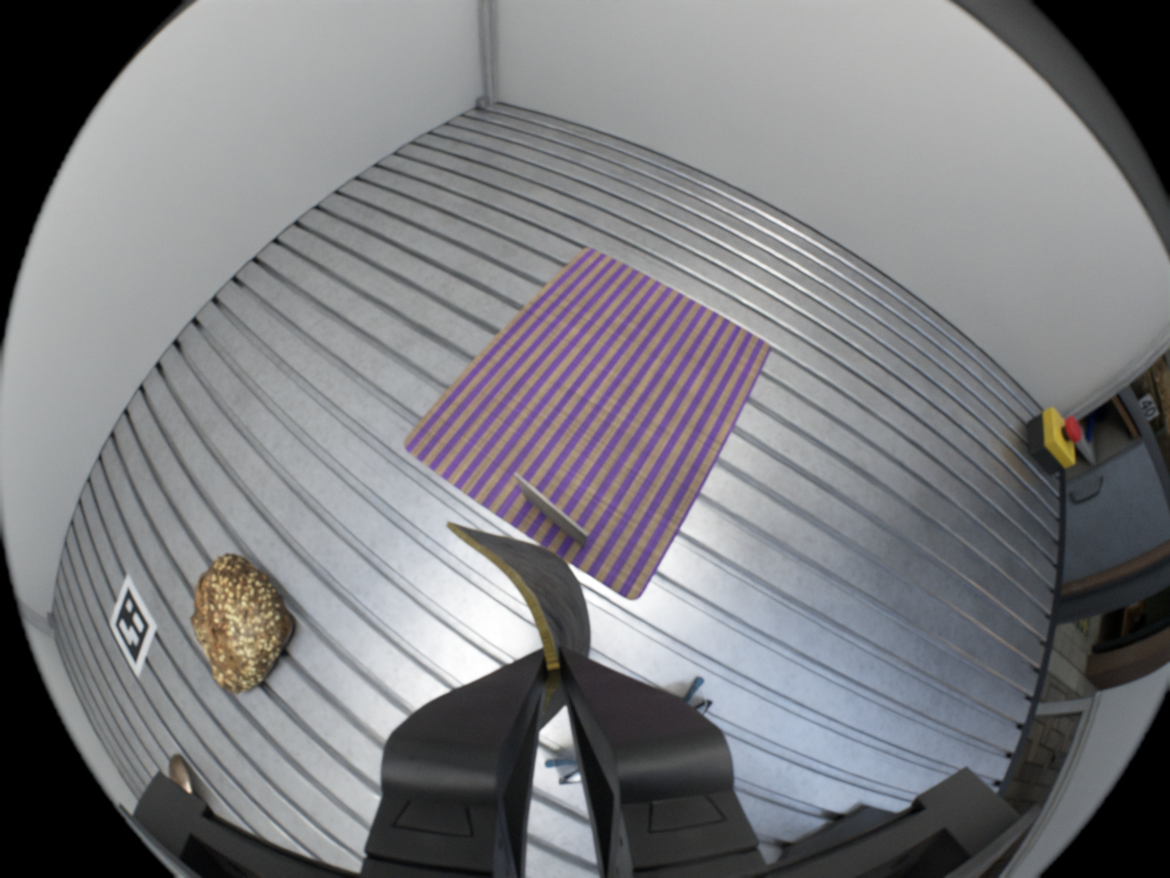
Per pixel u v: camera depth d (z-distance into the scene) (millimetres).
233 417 339
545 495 336
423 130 537
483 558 311
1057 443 378
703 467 360
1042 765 896
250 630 231
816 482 379
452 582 301
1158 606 780
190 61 141
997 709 283
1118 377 313
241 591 241
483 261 431
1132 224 162
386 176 490
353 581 289
